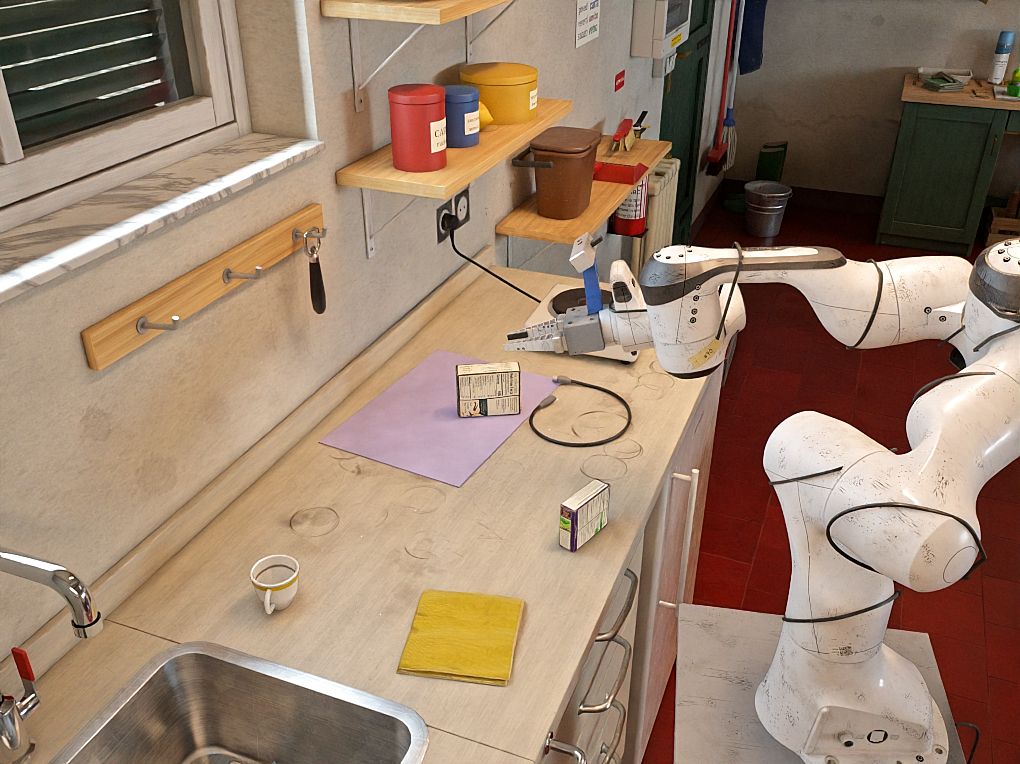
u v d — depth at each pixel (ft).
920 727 3.599
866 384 11.782
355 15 4.606
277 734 3.838
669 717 7.241
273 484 4.811
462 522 4.552
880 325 3.915
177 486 4.321
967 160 14.813
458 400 5.312
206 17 4.503
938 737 3.741
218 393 4.475
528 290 6.949
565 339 4.486
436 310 6.537
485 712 3.556
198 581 4.175
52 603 3.736
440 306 6.588
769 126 17.184
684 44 12.579
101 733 3.484
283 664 3.756
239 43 4.749
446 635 3.860
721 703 3.912
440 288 6.563
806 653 3.549
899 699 3.587
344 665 3.754
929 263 3.915
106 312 3.707
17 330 3.330
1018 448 3.320
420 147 4.997
